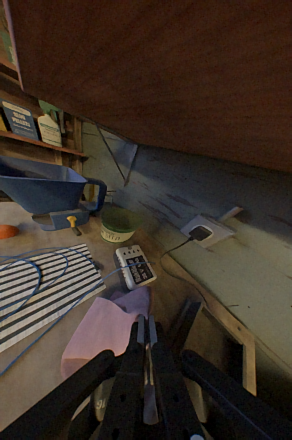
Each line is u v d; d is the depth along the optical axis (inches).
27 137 23.81
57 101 8.53
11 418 4.10
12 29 3.02
